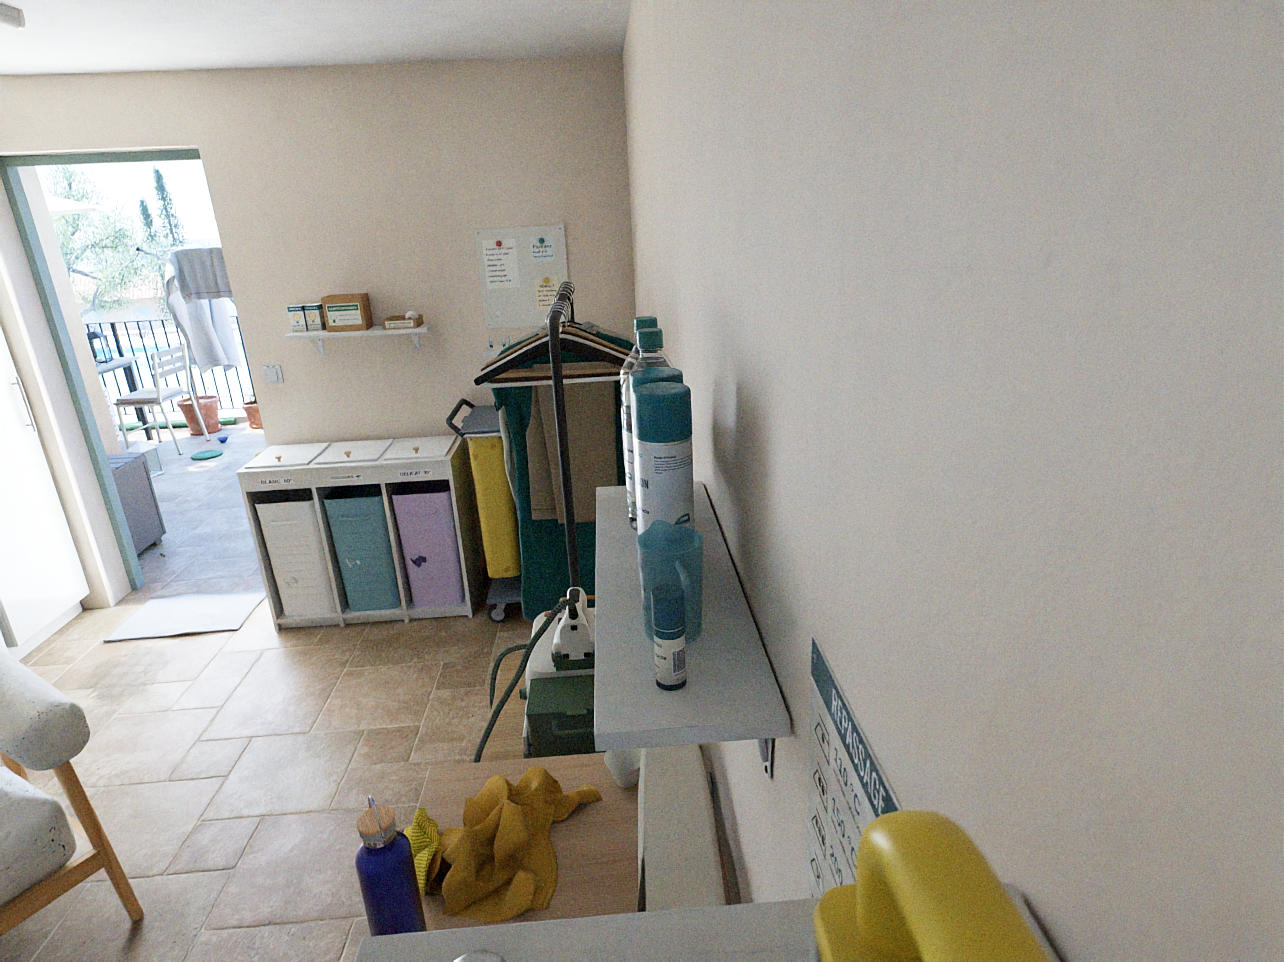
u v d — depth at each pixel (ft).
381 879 3.010
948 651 1.092
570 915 3.554
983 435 0.948
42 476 11.782
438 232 11.148
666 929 0.896
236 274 11.189
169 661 11.171
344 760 8.958
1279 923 0.560
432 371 11.822
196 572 13.955
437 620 11.899
